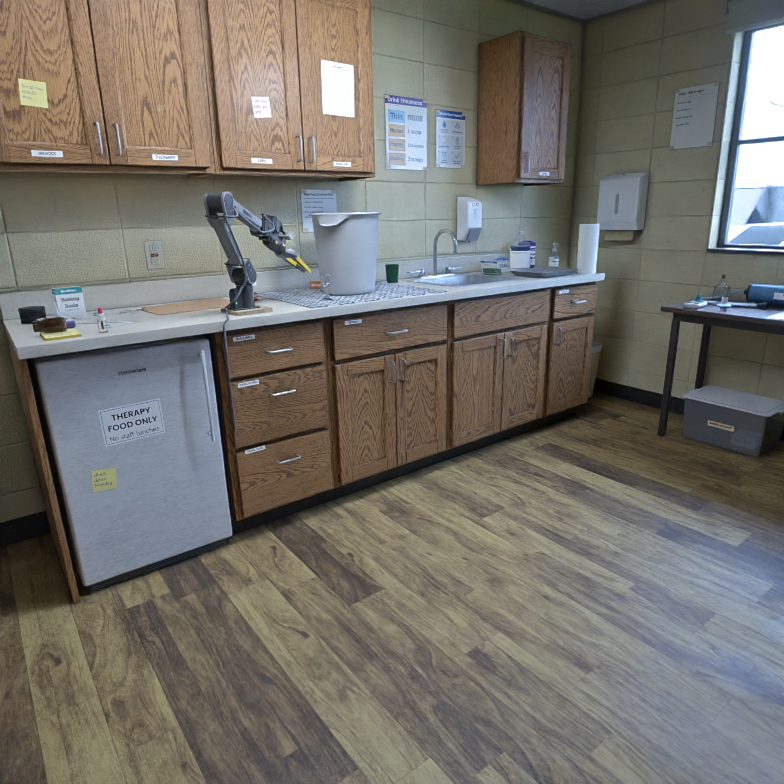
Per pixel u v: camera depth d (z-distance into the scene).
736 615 1.801
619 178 3.545
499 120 3.151
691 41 3.148
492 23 3.188
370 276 2.537
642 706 1.475
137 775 1.314
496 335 2.897
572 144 3.830
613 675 1.580
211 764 1.341
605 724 1.426
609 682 1.557
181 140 2.060
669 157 3.379
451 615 1.841
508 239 3.662
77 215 2.186
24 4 1.696
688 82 3.206
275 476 2.290
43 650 1.712
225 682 1.586
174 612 1.878
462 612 1.854
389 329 2.471
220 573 2.085
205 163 2.121
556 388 3.329
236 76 2.124
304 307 2.236
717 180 3.191
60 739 1.409
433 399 2.741
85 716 1.477
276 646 1.720
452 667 1.625
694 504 2.503
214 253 2.543
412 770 1.319
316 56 2.293
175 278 2.465
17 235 2.083
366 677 1.596
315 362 2.307
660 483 2.706
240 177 2.527
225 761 1.348
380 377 2.513
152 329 1.848
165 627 1.808
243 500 2.226
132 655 1.690
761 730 1.391
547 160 3.256
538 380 3.194
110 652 1.703
